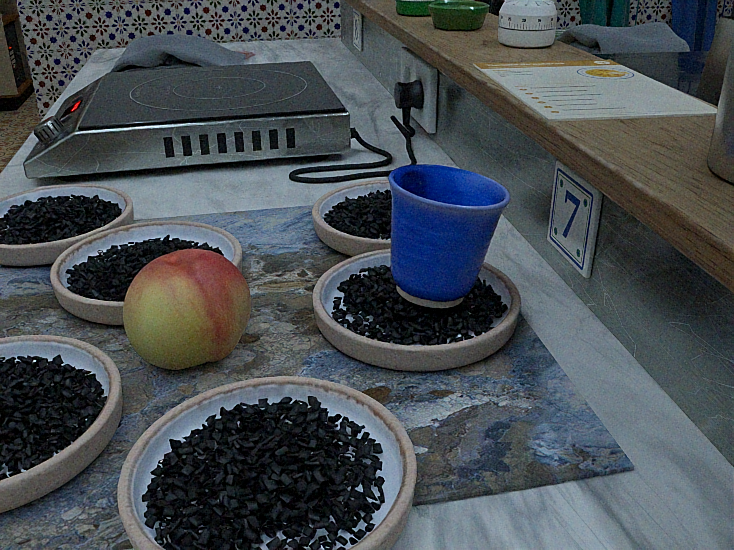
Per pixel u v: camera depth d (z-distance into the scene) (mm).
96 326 532
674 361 447
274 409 418
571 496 382
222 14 2507
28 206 708
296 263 622
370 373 478
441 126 900
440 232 464
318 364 487
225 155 831
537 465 398
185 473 371
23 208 698
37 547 348
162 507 357
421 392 459
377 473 382
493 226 479
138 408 445
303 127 836
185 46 1327
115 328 529
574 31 1387
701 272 411
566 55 771
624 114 552
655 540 354
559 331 528
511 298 521
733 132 410
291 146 842
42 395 429
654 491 384
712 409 413
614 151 477
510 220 701
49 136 804
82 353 465
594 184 475
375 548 323
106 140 793
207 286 448
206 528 342
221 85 951
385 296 526
